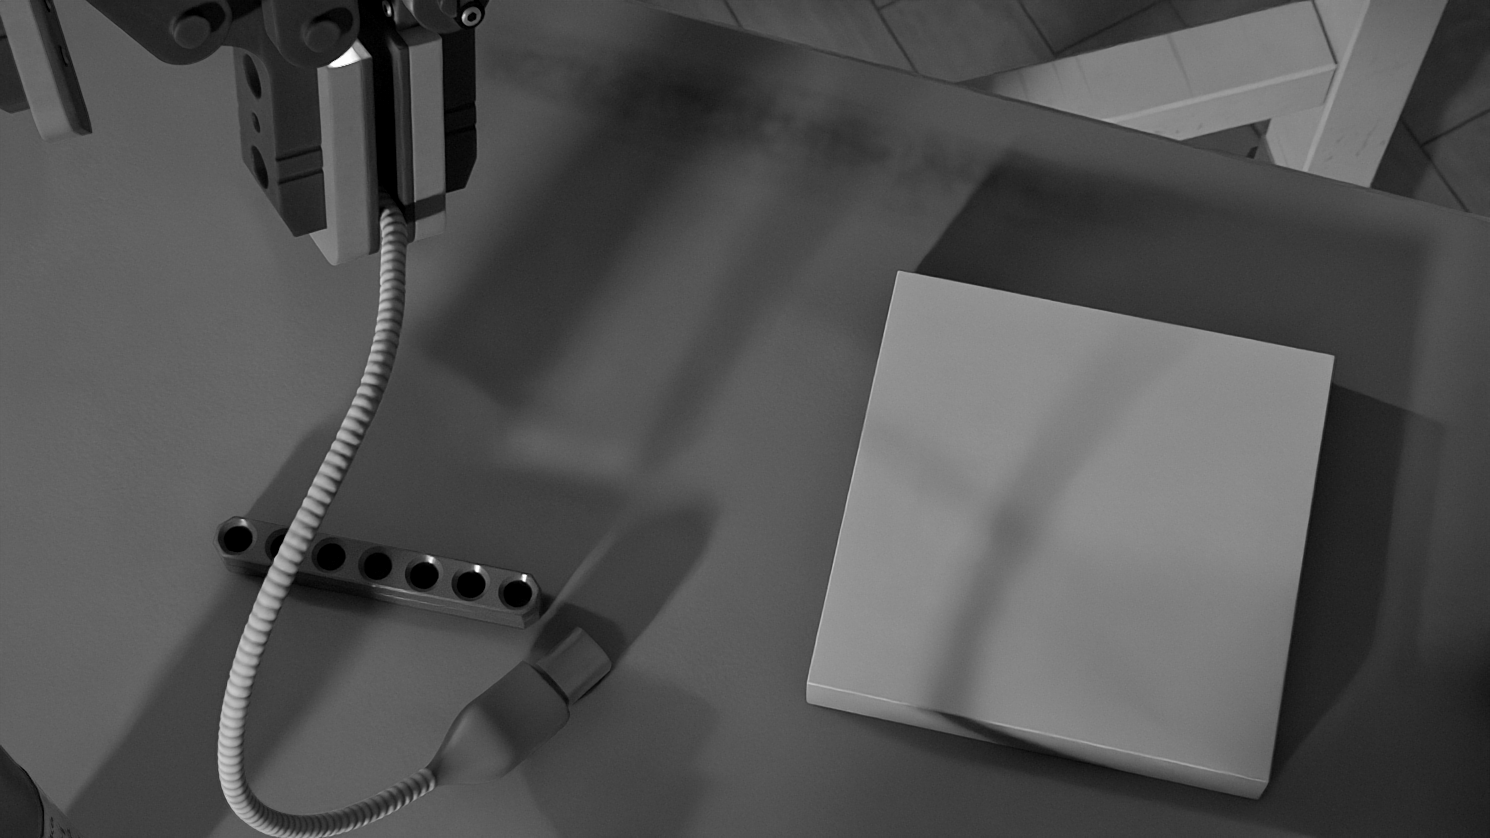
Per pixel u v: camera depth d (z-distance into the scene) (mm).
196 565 499
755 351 513
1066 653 480
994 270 519
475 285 518
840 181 526
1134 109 1108
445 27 412
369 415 411
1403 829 480
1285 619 482
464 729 470
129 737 488
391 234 427
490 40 537
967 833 480
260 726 488
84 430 508
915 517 490
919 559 487
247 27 401
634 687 490
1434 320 515
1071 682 479
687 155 528
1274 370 499
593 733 487
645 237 522
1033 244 521
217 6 391
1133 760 477
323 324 516
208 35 391
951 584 485
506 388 511
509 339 514
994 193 525
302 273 520
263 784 484
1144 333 502
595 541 500
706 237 522
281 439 508
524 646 493
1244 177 525
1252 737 475
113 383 512
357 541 492
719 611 495
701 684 490
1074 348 501
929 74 1351
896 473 493
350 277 519
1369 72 1122
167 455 507
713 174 526
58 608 496
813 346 514
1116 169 526
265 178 430
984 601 484
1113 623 482
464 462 506
